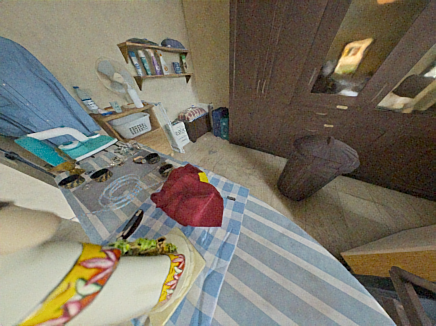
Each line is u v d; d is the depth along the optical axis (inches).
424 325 7.89
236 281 8.19
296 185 42.53
